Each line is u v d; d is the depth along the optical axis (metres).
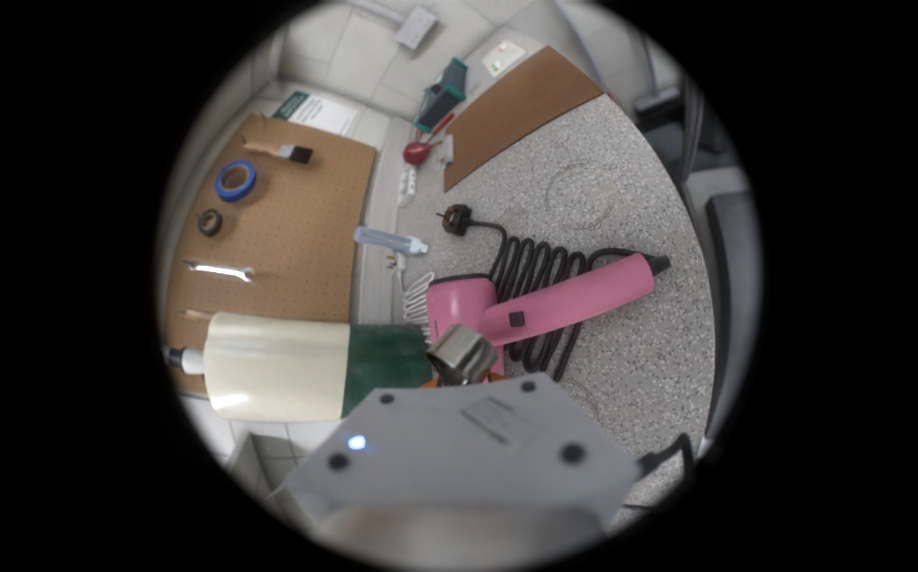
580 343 0.147
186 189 0.140
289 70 0.289
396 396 0.069
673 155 0.470
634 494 0.052
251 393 0.125
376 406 0.060
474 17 0.263
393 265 0.469
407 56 0.399
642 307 0.109
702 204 0.335
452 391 0.072
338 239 0.433
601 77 0.368
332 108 0.467
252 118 0.250
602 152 0.139
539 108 0.197
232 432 0.141
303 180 0.380
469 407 0.058
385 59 0.394
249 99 0.233
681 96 0.262
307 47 0.238
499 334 0.154
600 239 0.144
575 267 0.162
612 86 0.414
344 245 0.442
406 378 0.282
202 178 0.175
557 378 0.152
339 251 0.430
